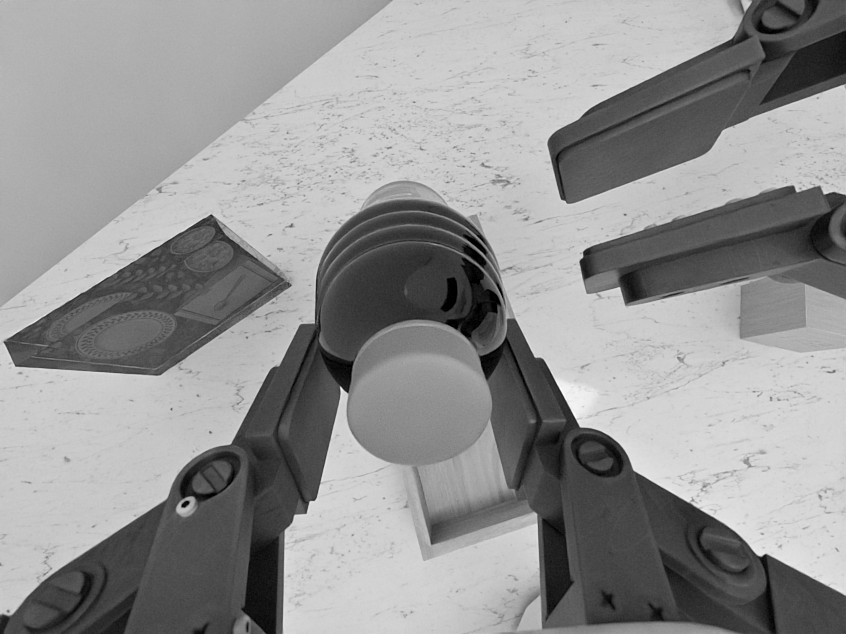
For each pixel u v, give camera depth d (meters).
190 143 0.564
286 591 0.311
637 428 0.347
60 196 0.474
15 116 0.394
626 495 0.054
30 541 0.322
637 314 0.377
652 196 0.415
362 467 0.338
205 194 0.416
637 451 0.341
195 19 0.465
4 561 0.318
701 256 0.069
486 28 0.484
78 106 0.430
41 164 0.437
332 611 0.307
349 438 0.345
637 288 0.075
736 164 0.426
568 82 0.459
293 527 0.324
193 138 0.563
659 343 0.369
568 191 0.094
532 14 0.491
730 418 0.349
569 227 0.404
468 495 0.322
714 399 0.354
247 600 0.059
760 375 0.360
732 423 0.348
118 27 0.412
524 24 0.486
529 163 0.427
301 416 0.071
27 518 0.327
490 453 0.331
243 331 0.373
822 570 0.315
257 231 0.404
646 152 0.082
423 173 0.424
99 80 0.429
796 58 0.077
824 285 0.069
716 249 0.068
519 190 0.417
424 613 0.307
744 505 0.329
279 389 0.070
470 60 0.469
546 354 0.366
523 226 0.405
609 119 0.072
